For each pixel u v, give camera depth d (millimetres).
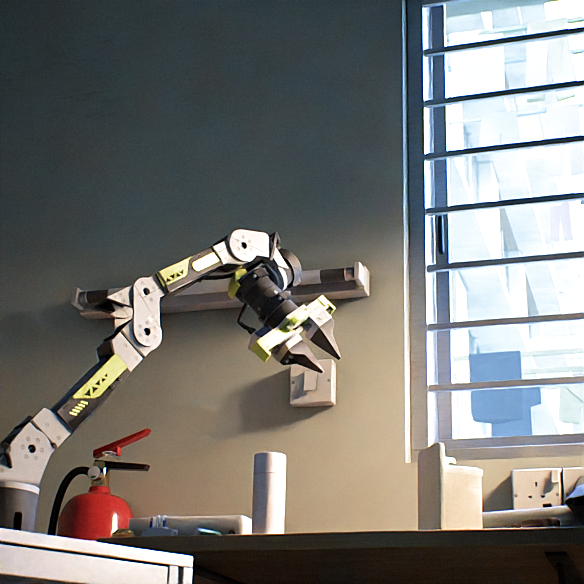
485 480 2137
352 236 2386
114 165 2626
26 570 1433
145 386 2414
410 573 1945
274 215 2458
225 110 2585
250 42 2626
